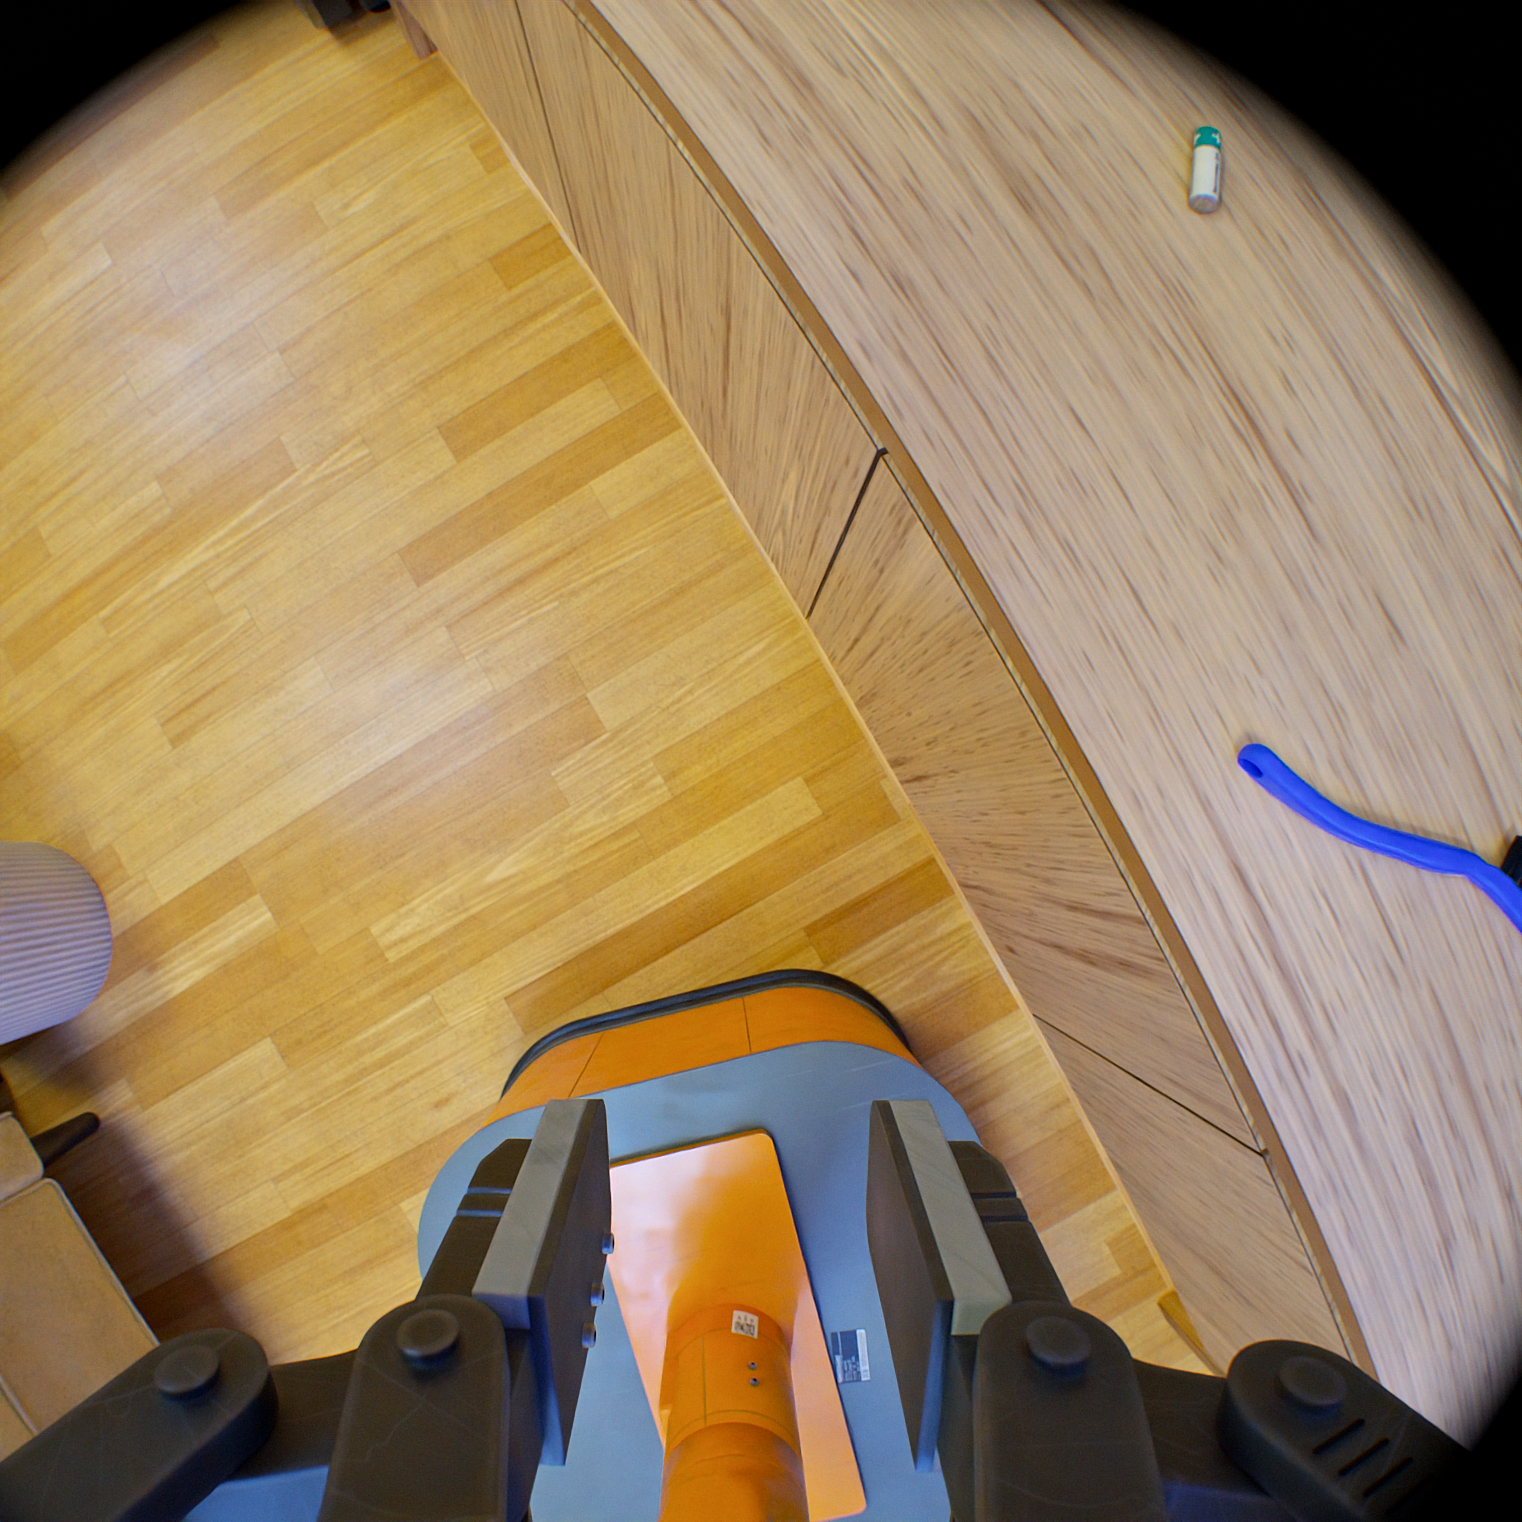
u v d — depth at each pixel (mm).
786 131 385
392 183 913
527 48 542
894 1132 97
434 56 900
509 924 959
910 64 380
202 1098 989
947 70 379
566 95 536
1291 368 381
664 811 943
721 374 614
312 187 917
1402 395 378
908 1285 83
